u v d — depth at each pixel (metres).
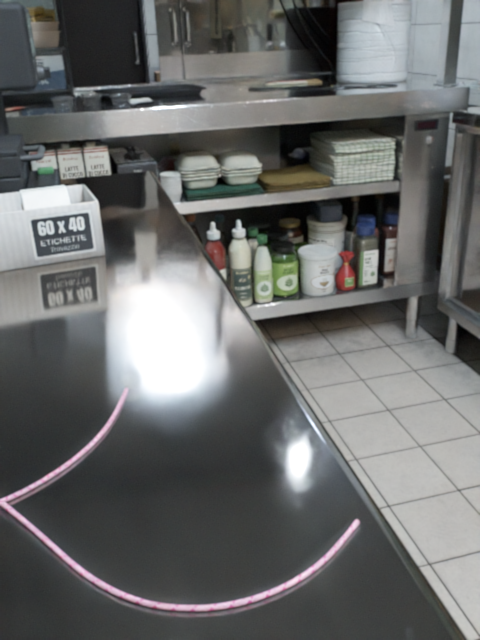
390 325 2.561
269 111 1.912
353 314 2.671
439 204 2.216
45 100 2.133
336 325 2.579
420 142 2.104
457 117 2.002
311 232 2.395
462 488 1.658
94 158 1.868
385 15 2.171
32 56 0.939
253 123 1.913
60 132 1.781
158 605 0.289
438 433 1.881
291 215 2.778
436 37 3.303
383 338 2.458
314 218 2.411
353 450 1.821
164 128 1.851
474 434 1.871
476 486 1.666
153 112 1.825
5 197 0.776
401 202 2.174
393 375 2.199
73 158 1.856
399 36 2.221
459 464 1.747
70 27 3.274
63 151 1.842
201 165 2.017
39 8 2.215
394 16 2.185
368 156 2.113
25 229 0.705
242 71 2.545
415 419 1.952
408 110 2.027
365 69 2.254
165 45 2.455
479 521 1.547
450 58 2.070
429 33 3.360
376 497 1.638
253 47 2.520
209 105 1.859
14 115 1.763
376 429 1.911
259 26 2.495
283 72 2.588
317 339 2.471
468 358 2.289
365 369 2.244
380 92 1.981
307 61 2.596
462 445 1.824
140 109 1.813
